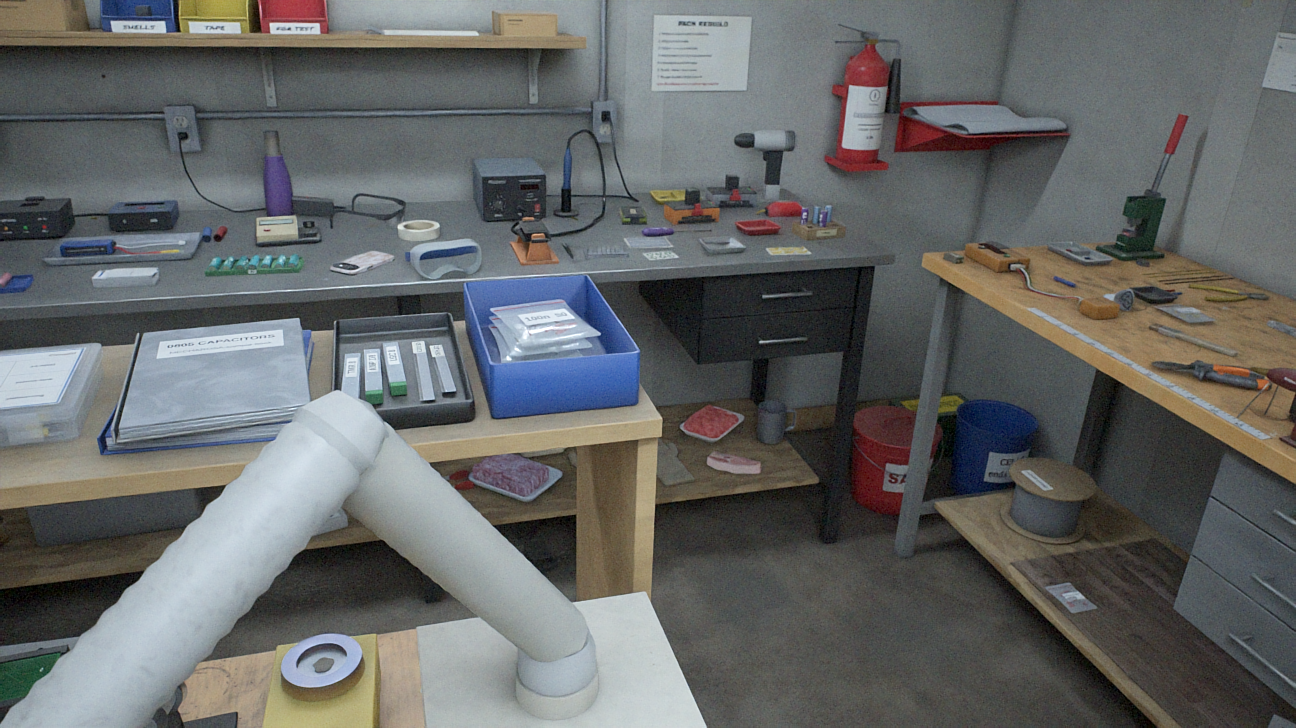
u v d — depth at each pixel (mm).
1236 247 2285
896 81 2862
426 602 2447
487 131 2673
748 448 2897
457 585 545
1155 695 1978
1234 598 1628
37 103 2339
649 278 2208
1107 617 2207
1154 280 2243
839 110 2948
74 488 660
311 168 2581
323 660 936
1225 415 1582
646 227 2426
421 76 2564
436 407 739
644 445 790
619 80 2719
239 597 418
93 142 2408
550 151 2746
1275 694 1993
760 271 2283
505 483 2587
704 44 2742
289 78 2475
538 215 2534
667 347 3118
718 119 2849
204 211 2511
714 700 2170
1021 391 3107
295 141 2541
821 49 2851
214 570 412
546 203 2707
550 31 2446
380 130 2591
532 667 650
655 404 3194
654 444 792
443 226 2458
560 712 658
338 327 892
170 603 403
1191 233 2407
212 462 685
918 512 2651
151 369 763
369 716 884
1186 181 2409
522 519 2521
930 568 2664
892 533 2818
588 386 769
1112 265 2342
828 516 2716
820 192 3045
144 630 397
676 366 3157
